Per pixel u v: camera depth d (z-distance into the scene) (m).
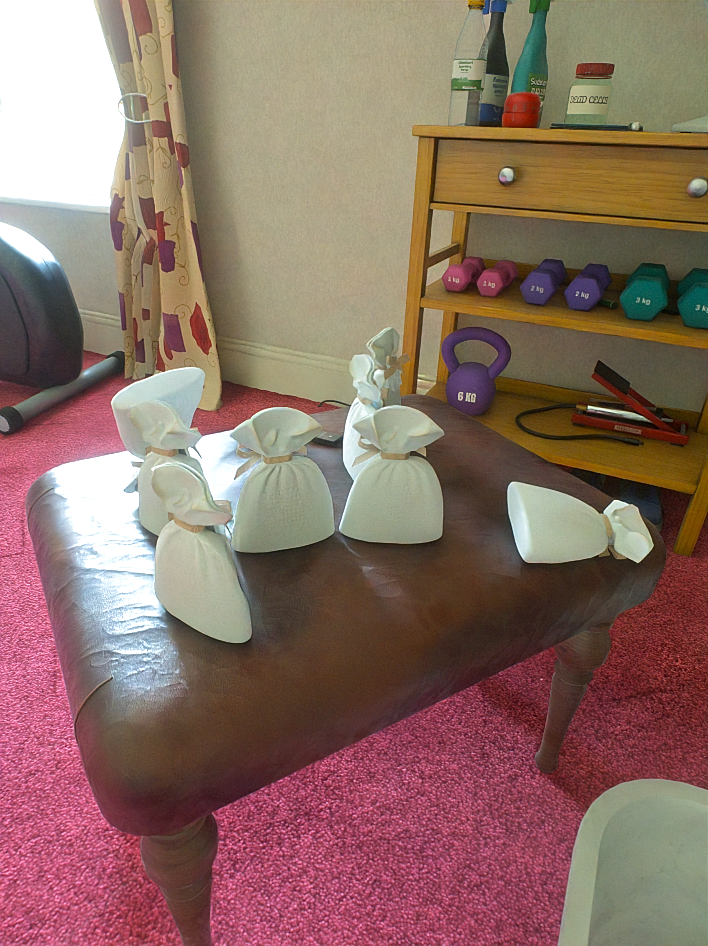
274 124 1.698
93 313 2.295
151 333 2.024
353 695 0.484
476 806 0.829
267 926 0.697
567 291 1.283
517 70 1.270
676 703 0.990
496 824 0.808
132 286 1.992
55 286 1.799
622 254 1.464
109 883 0.732
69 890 0.724
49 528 0.635
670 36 1.258
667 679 1.033
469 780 0.862
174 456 0.561
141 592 0.536
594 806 0.550
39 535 0.642
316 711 0.469
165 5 1.545
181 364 1.994
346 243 1.755
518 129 1.118
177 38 1.713
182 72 1.750
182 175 1.714
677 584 1.254
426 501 0.581
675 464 1.347
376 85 1.541
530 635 0.578
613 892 0.584
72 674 0.485
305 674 0.473
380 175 1.632
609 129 1.185
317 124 1.646
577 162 1.127
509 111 1.155
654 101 1.314
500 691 1.001
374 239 1.714
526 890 0.739
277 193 1.781
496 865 0.763
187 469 0.444
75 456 1.651
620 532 0.617
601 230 1.462
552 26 1.335
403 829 0.799
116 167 1.839
